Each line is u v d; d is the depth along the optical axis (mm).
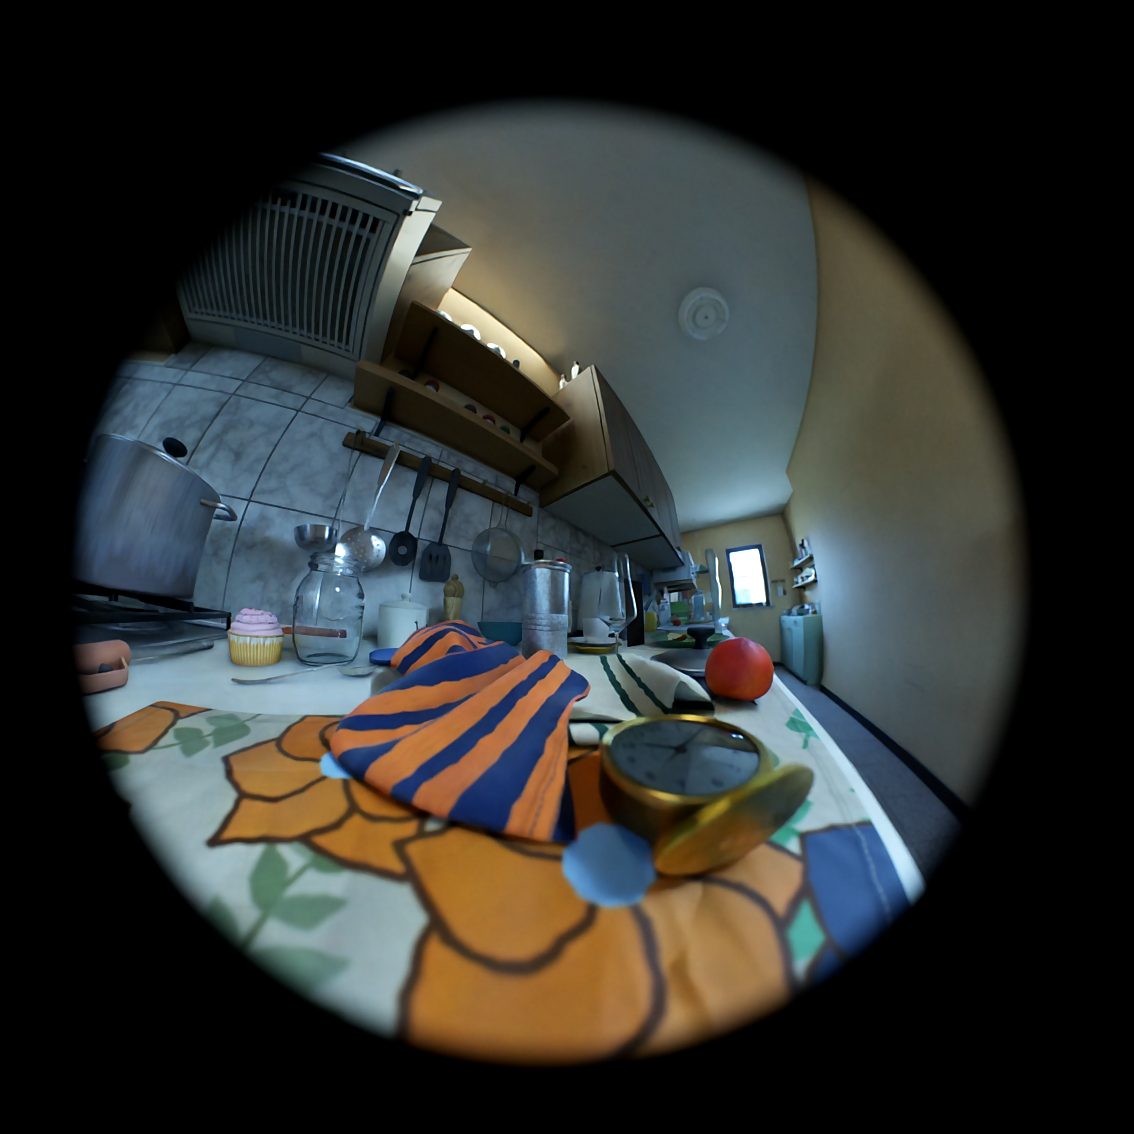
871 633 476
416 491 396
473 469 555
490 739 77
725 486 2090
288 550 219
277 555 202
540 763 60
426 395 334
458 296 483
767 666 96
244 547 149
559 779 55
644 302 536
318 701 81
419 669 104
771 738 60
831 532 910
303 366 164
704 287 342
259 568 174
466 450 533
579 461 629
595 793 56
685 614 1505
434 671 104
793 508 1860
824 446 694
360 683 130
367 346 211
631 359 920
